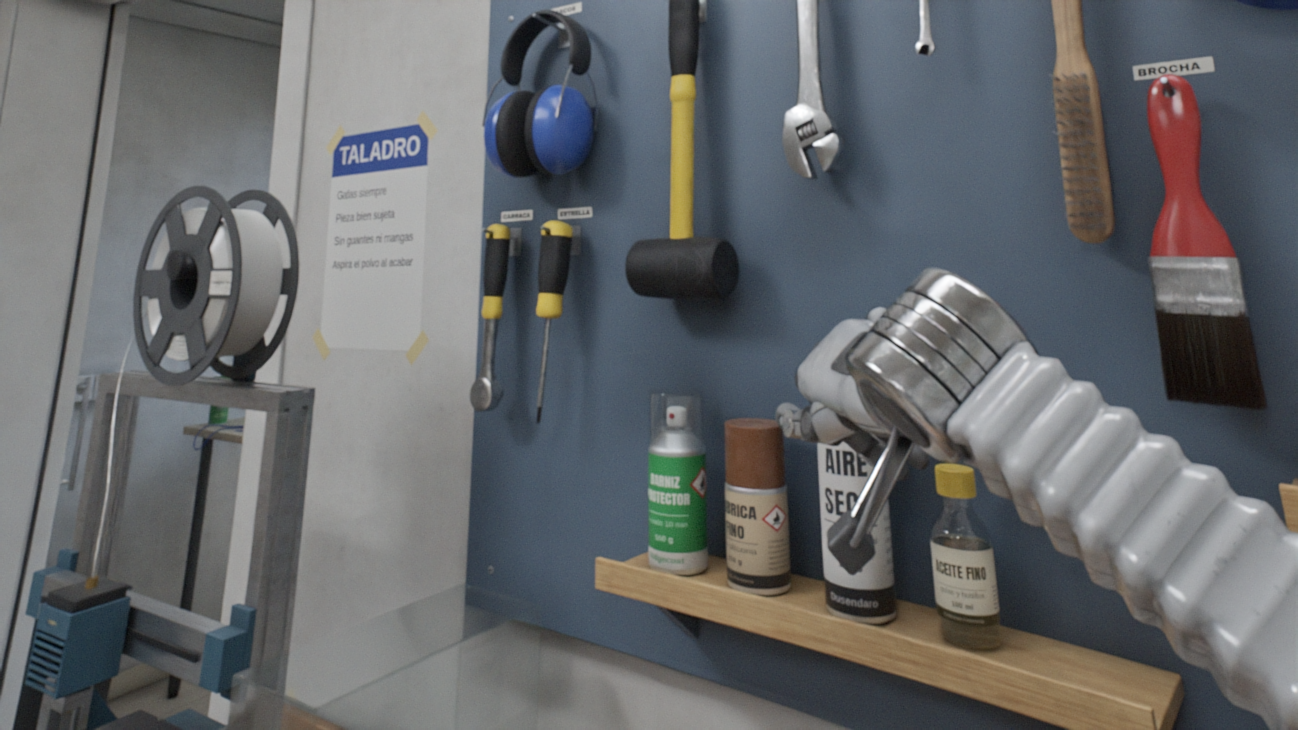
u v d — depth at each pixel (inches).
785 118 33.16
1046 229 28.91
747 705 33.39
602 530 36.80
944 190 30.96
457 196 46.81
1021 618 27.70
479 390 39.44
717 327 35.22
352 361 49.43
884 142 32.48
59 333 84.20
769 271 34.30
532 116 38.56
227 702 49.90
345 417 48.97
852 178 32.96
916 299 17.70
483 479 40.96
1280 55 26.22
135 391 41.85
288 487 35.60
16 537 80.47
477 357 42.45
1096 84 27.55
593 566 36.77
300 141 55.45
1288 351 25.08
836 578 28.07
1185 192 25.63
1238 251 26.02
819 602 29.29
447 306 45.87
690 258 33.41
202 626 34.25
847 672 30.37
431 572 43.43
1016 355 16.55
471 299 44.96
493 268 40.52
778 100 35.30
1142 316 27.06
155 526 142.28
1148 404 26.65
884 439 26.27
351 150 52.63
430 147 48.70
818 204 33.58
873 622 27.50
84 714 41.75
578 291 39.57
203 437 138.35
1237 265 24.64
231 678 33.11
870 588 27.67
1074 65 27.86
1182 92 26.16
